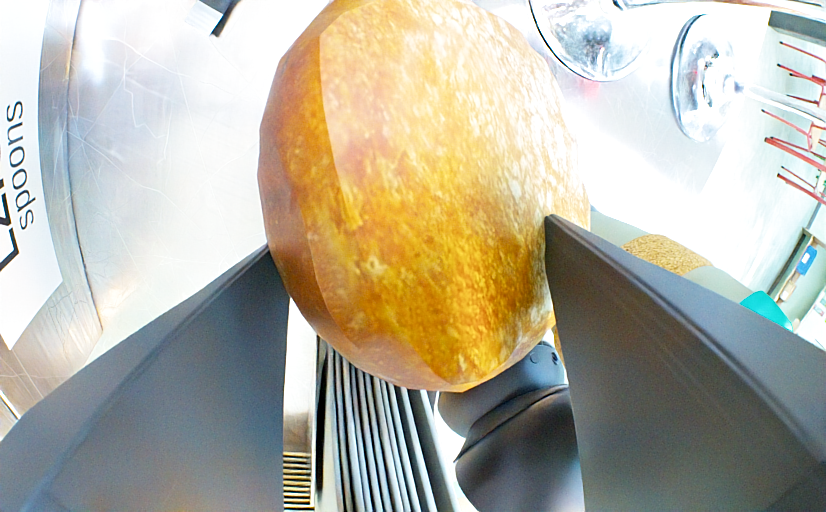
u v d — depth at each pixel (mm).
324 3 81
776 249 2278
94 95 71
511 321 65
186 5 67
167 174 98
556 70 110
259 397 57
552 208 76
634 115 127
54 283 80
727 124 142
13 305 53
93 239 100
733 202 1511
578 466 131
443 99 54
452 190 54
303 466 237
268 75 90
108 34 61
